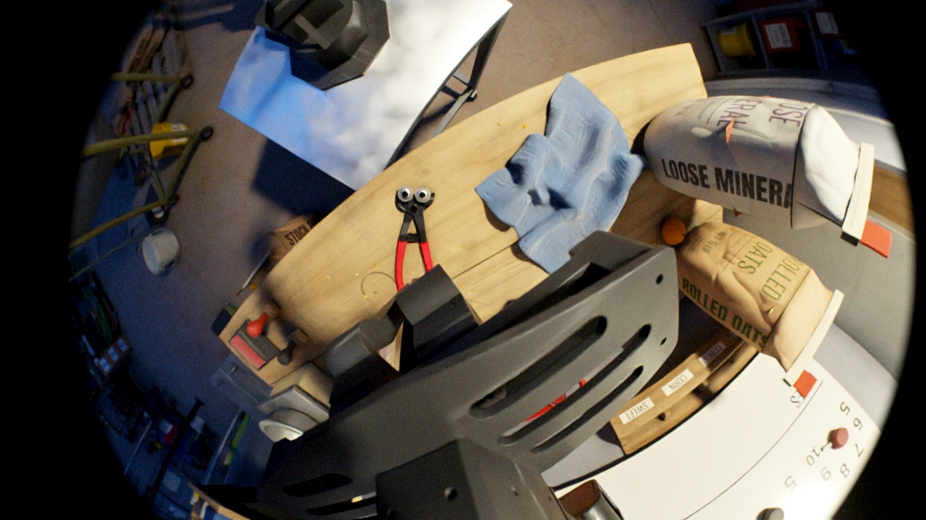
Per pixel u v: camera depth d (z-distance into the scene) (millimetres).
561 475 368
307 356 412
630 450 337
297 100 296
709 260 336
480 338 54
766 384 237
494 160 318
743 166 157
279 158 921
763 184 140
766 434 175
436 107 993
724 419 258
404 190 300
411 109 354
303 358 414
